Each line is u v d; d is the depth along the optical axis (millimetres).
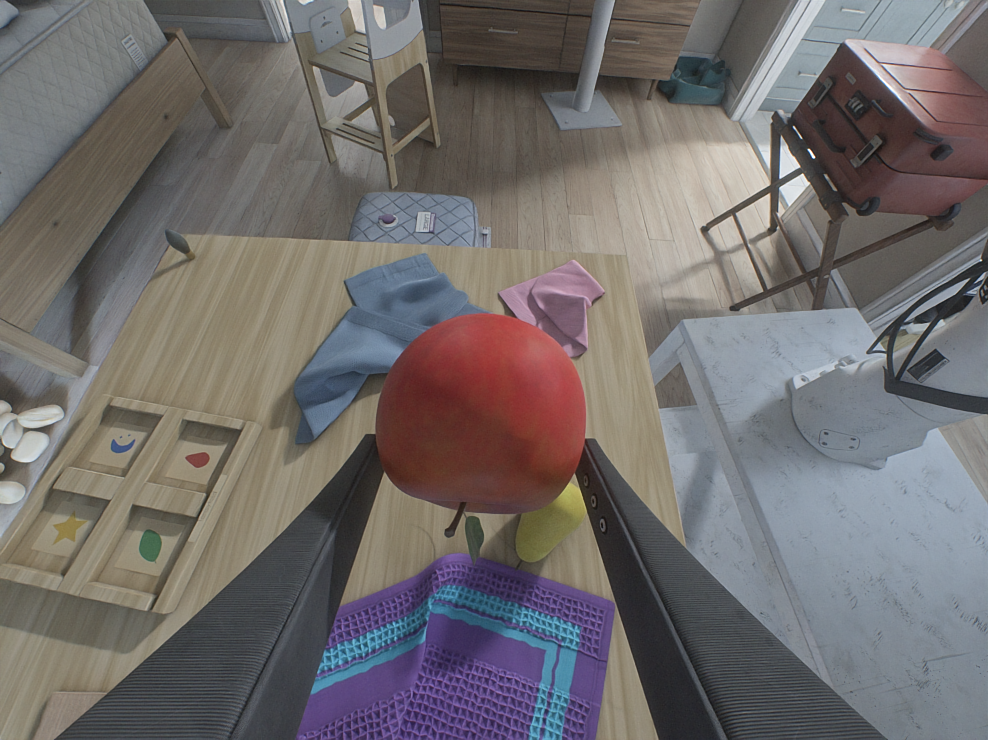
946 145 866
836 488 541
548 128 2046
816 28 1850
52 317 1317
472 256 572
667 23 1888
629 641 70
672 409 1142
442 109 2071
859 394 498
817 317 691
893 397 459
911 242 1244
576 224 1700
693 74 2381
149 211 1583
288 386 455
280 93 2055
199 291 512
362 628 345
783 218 1794
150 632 335
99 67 1254
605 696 335
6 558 347
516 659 341
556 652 345
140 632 335
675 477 930
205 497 380
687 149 2036
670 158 1988
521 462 75
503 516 401
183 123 1882
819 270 1273
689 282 1577
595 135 2042
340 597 74
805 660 468
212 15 2205
